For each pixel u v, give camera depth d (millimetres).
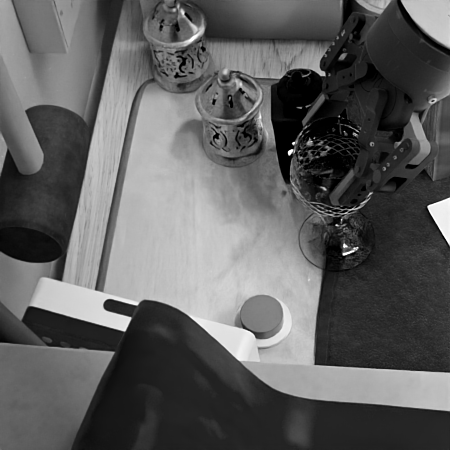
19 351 392
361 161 942
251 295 1078
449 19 844
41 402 384
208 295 1078
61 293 966
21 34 990
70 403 384
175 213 1119
